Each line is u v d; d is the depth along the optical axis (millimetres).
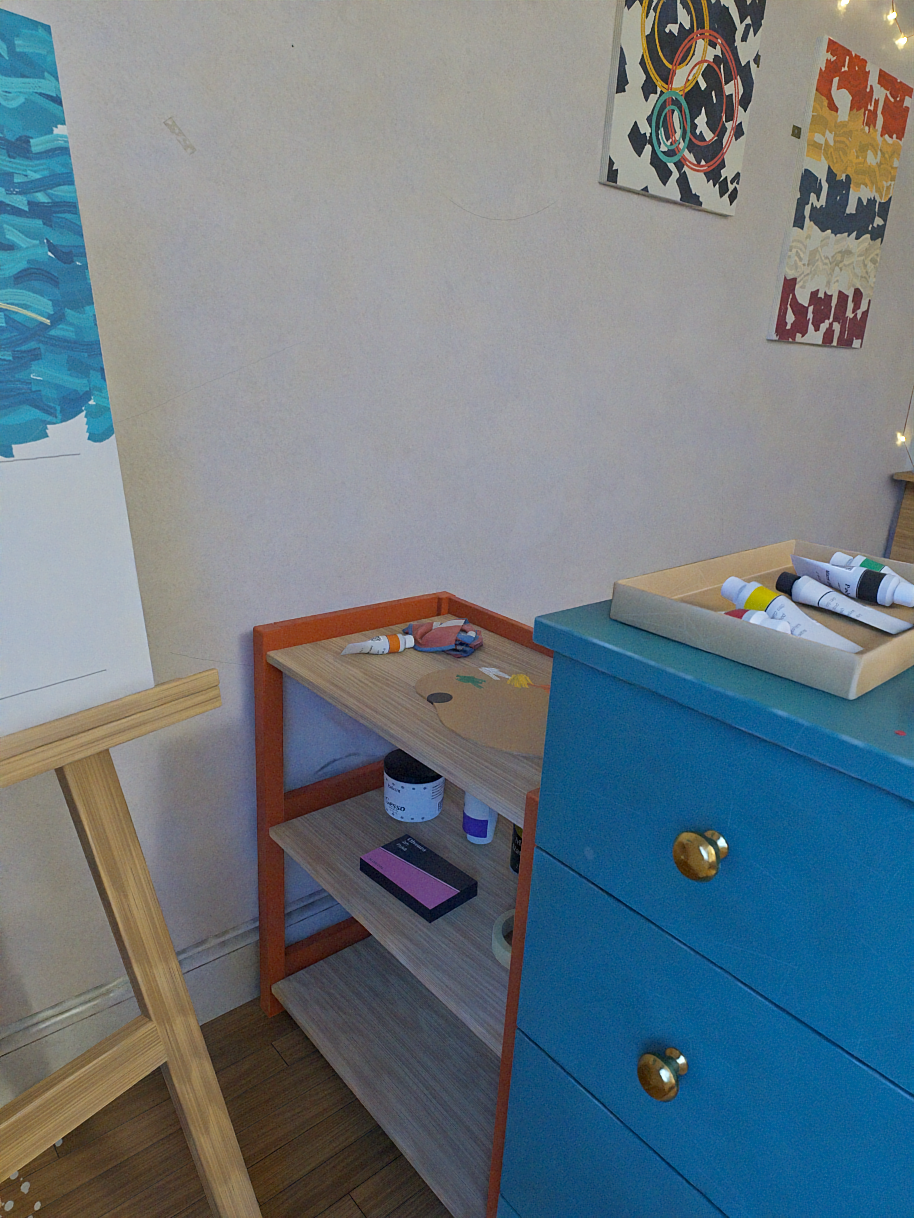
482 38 1215
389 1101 1162
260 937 1348
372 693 1059
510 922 1067
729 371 1864
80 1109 728
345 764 1428
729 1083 576
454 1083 1197
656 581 666
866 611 659
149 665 700
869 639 618
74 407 631
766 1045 547
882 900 470
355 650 1171
